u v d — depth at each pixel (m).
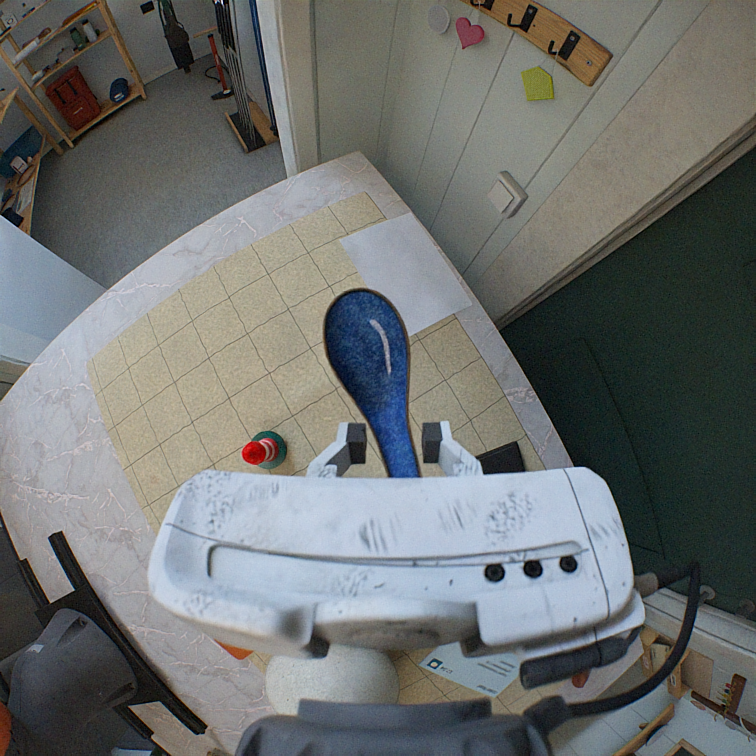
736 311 0.253
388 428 0.186
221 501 0.125
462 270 0.783
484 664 0.447
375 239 0.540
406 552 0.108
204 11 1.219
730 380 0.298
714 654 0.304
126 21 0.874
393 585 0.099
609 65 0.187
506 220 0.540
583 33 0.172
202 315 0.491
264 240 0.522
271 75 0.428
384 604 0.080
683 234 0.285
